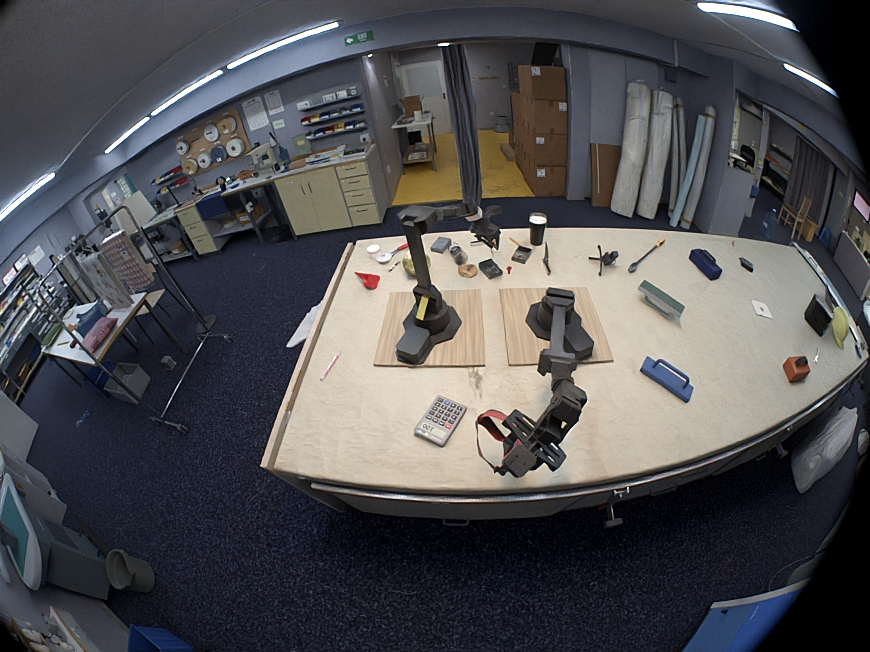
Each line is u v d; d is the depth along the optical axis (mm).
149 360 2674
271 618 966
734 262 973
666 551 771
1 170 534
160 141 3329
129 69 876
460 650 766
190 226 3727
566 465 671
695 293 931
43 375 3122
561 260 1264
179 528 1367
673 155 2307
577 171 3033
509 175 4119
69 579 598
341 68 2660
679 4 456
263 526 1386
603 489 628
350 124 3135
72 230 4496
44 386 2863
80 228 4703
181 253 4198
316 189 3194
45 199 1884
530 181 3569
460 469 744
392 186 4101
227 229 3910
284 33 1697
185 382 2334
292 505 1472
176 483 1621
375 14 1781
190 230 3780
